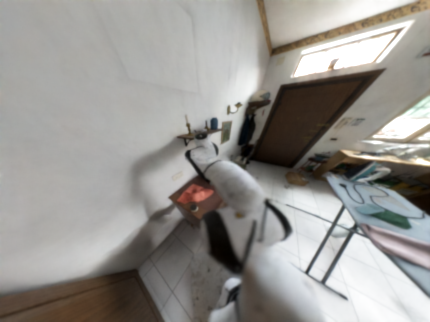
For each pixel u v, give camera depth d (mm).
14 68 207
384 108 1239
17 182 261
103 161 388
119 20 287
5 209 263
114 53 304
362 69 1158
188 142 708
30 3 196
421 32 904
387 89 1153
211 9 488
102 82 308
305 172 2187
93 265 534
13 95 216
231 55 751
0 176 240
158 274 856
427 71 989
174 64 454
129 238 667
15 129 232
